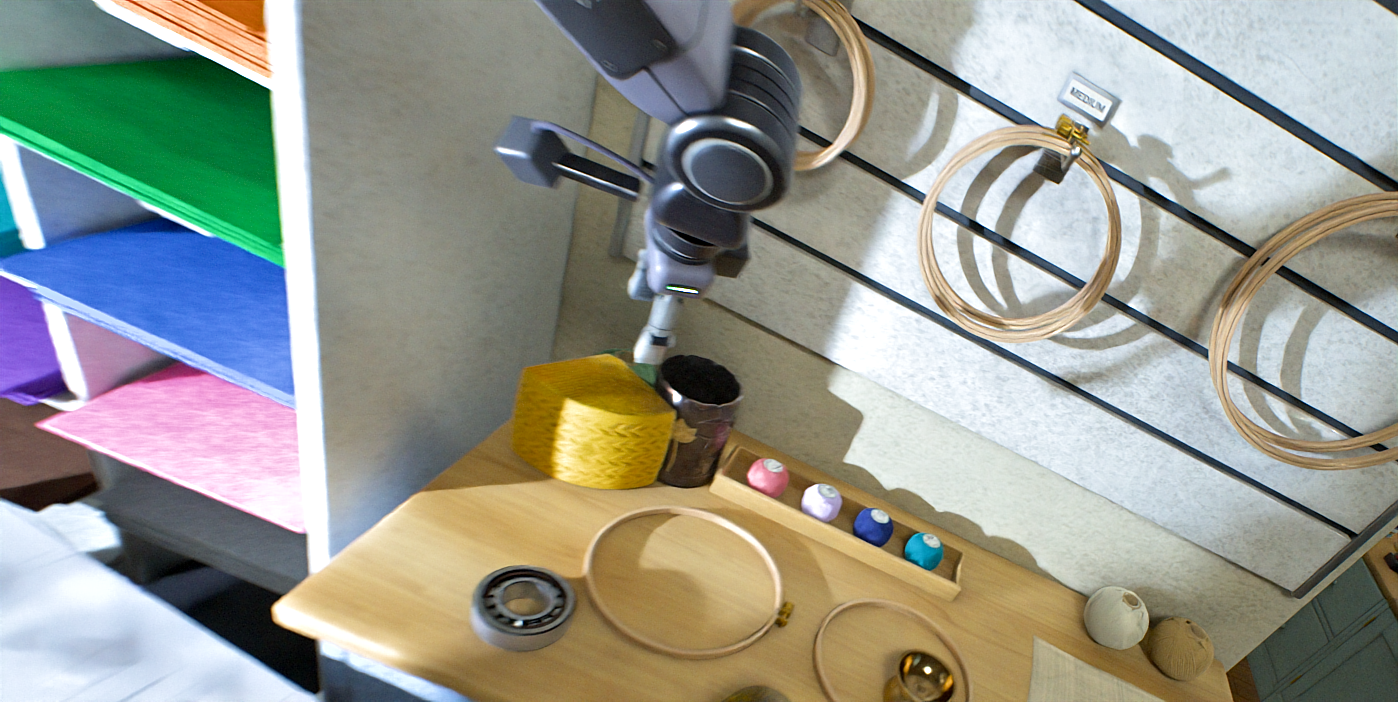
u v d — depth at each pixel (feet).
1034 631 2.846
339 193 1.516
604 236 2.579
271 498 2.067
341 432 1.869
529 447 2.278
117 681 1.607
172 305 1.800
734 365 2.800
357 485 2.038
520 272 2.356
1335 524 2.788
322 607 1.737
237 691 1.692
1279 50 1.949
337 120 1.430
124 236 1.889
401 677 1.891
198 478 2.016
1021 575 3.077
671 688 1.986
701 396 2.622
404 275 1.826
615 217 2.534
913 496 3.031
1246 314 2.355
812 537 2.664
